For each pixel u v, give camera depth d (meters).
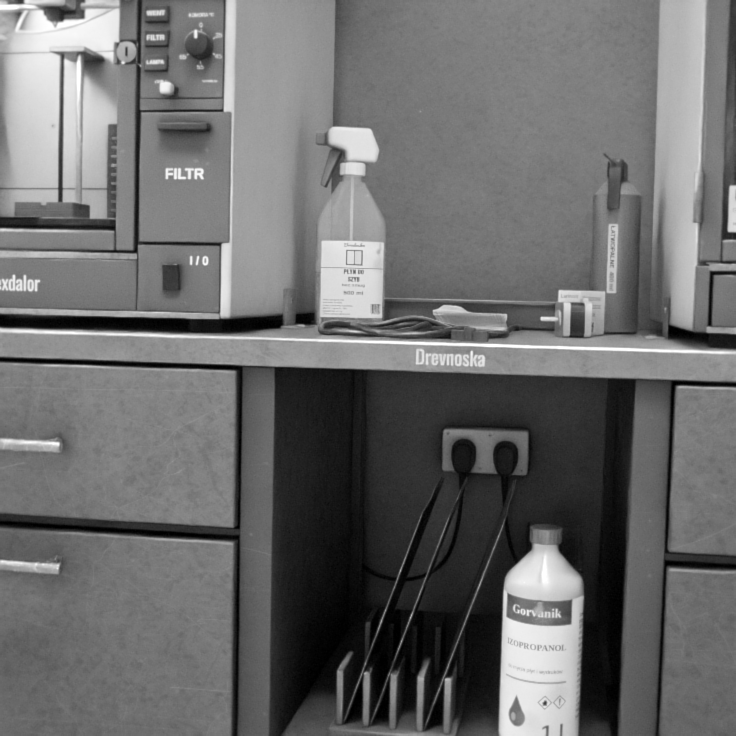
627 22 1.753
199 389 1.172
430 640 1.607
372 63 1.822
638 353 1.097
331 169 1.502
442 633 1.436
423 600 1.860
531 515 1.823
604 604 1.675
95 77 1.765
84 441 1.196
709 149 1.113
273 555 1.188
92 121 1.770
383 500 1.861
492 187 1.803
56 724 1.221
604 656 1.679
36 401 1.203
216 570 1.181
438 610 1.857
